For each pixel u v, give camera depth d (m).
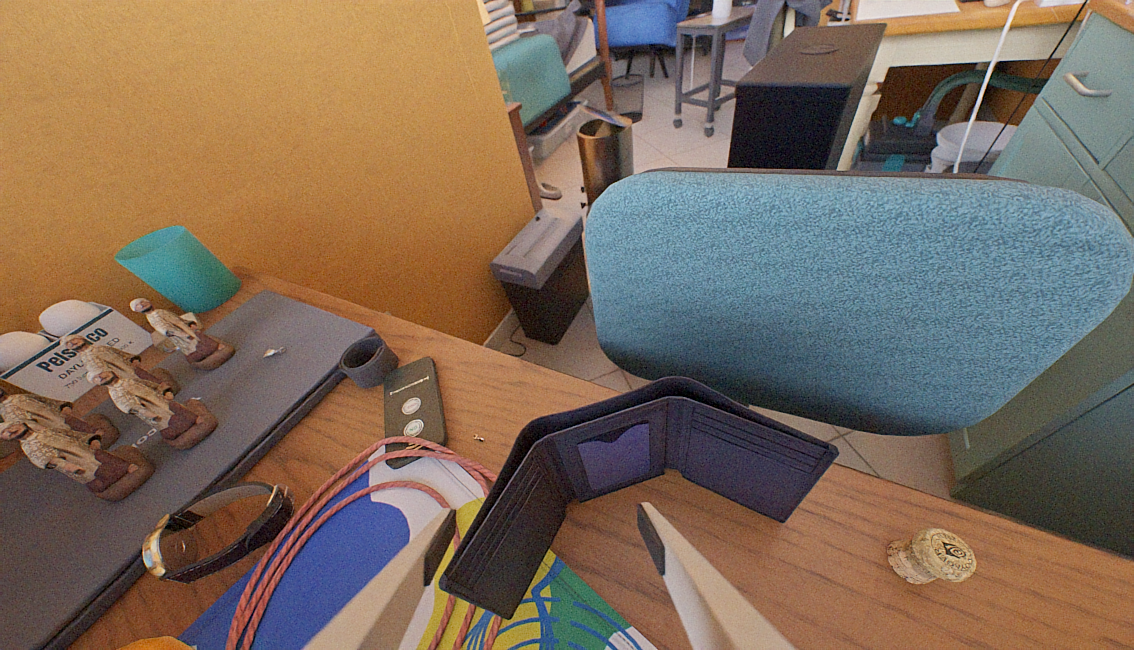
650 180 0.290
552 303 1.245
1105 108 0.659
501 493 0.183
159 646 0.222
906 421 0.351
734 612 0.085
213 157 0.593
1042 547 0.214
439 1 0.882
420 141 0.919
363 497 0.298
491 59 1.065
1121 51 0.655
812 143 0.605
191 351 0.397
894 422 0.358
